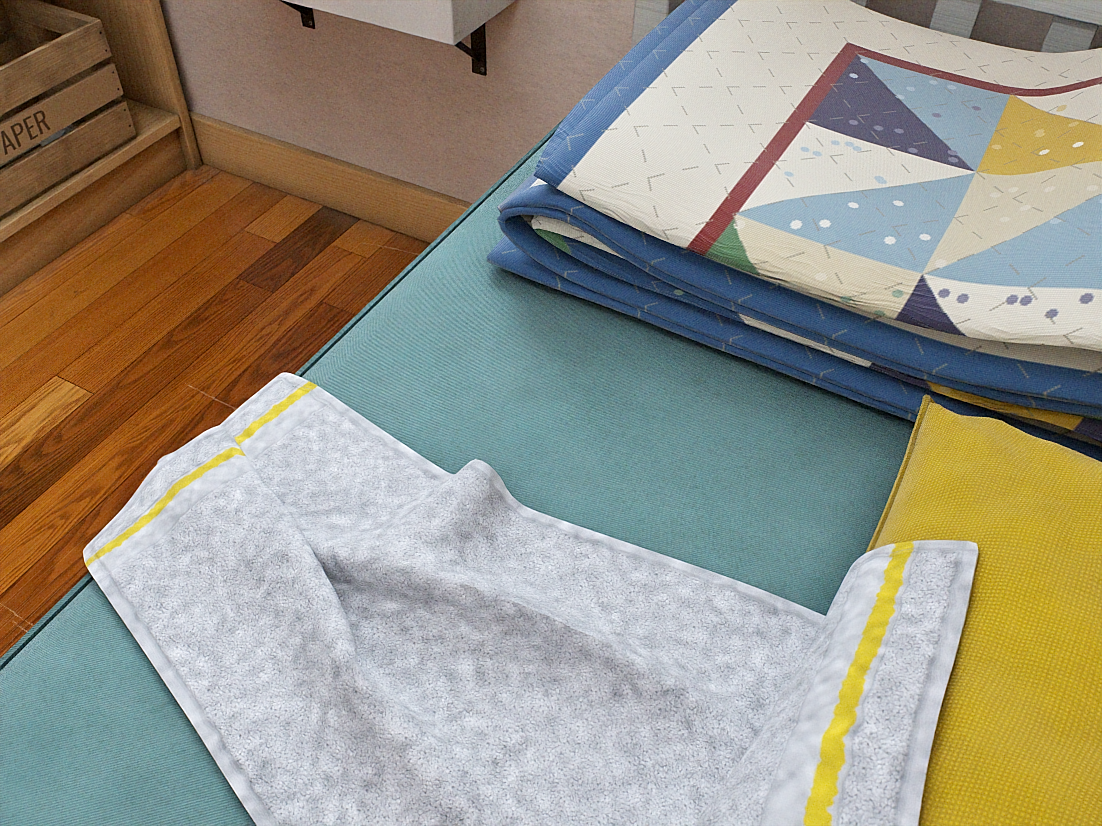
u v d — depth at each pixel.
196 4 1.627
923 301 0.649
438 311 0.776
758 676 0.551
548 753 0.518
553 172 0.721
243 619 0.571
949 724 0.423
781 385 0.720
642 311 0.753
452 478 0.620
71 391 1.441
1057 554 0.485
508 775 0.509
